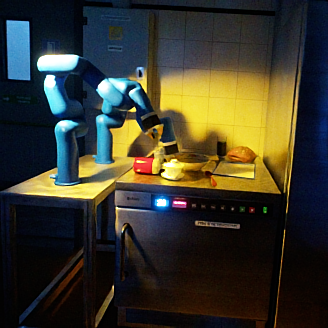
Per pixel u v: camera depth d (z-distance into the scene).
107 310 1.472
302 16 1.172
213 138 2.077
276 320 1.278
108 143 1.763
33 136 2.250
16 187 1.262
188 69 2.023
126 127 2.096
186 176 1.373
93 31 1.884
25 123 2.139
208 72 2.019
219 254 1.251
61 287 1.786
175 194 1.225
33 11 2.127
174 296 1.287
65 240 2.331
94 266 1.262
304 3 1.155
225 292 1.274
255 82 2.013
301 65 1.135
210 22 1.975
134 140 2.106
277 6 1.820
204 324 1.353
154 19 1.982
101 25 1.876
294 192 1.200
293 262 1.240
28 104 2.219
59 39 2.144
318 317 1.268
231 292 1.272
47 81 1.298
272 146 1.645
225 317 1.348
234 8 1.957
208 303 1.284
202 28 1.983
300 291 1.256
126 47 1.887
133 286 1.290
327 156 1.175
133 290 1.292
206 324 1.353
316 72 1.134
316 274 1.242
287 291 1.258
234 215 1.239
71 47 2.148
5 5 2.131
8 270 1.246
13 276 1.263
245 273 1.257
